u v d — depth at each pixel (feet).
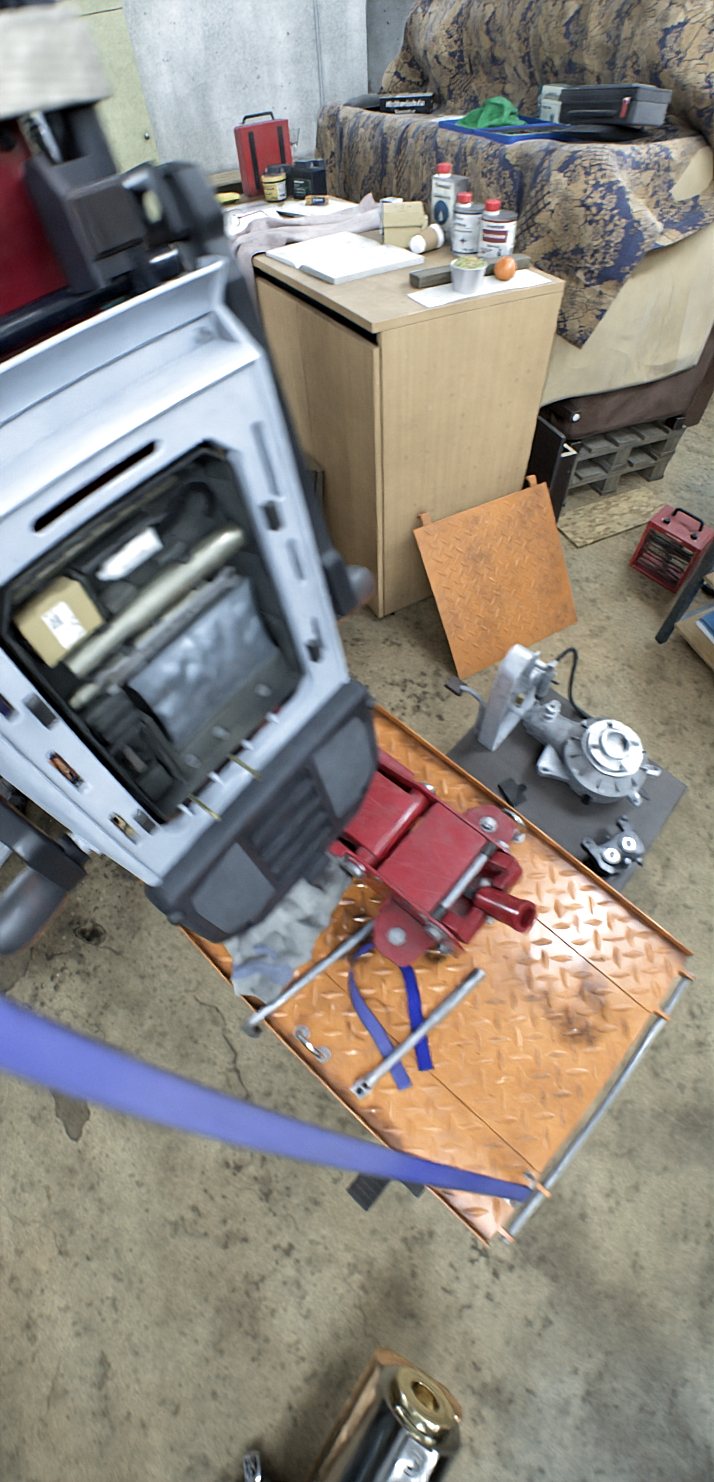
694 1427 2.809
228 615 1.366
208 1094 0.683
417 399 4.285
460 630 5.896
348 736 1.909
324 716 1.744
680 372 5.946
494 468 5.373
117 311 0.784
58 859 1.280
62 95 0.631
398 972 3.003
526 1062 2.696
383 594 6.253
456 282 3.731
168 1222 3.744
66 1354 3.289
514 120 4.794
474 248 4.227
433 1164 1.307
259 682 1.596
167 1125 0.660
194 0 7.512
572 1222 3.540
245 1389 3.151
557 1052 2.701
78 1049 0.538
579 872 3.188
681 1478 2.681
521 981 2.913
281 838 1.892
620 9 3.767
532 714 3.946
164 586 1.167
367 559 5.989
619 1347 3.097
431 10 5.542
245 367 0.993
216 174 9.827
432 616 6.580
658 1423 2.846
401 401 4.235
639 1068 4.041
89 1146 4.052
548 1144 2.478
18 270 0.792
